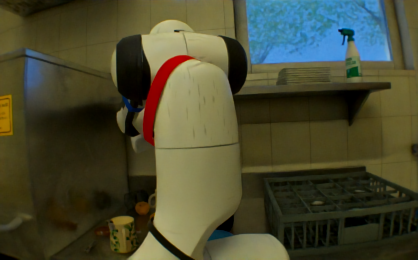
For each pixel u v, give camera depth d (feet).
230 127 1.044
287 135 4.399
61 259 2.333
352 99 4.040
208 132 0.984
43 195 2.424
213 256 1.087
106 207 3.751
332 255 2.288
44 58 2.525
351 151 4.294
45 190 2.466
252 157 4.472
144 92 1.251
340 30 3.494
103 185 3.727
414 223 2.441
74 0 4.697
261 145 4.449
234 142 1.059
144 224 3.442
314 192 3.273
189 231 0.971
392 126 4.196
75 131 3.114
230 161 1.032
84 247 2.695
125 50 1.185
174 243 0.973
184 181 0.982
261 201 4.211
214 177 0.989
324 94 3.951
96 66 4.702
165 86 1.036
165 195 1.024
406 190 2.647
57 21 4.768
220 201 0.998
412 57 4.123
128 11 4.603
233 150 1.050
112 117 4.156
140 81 1.153
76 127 3.140
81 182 3.167
